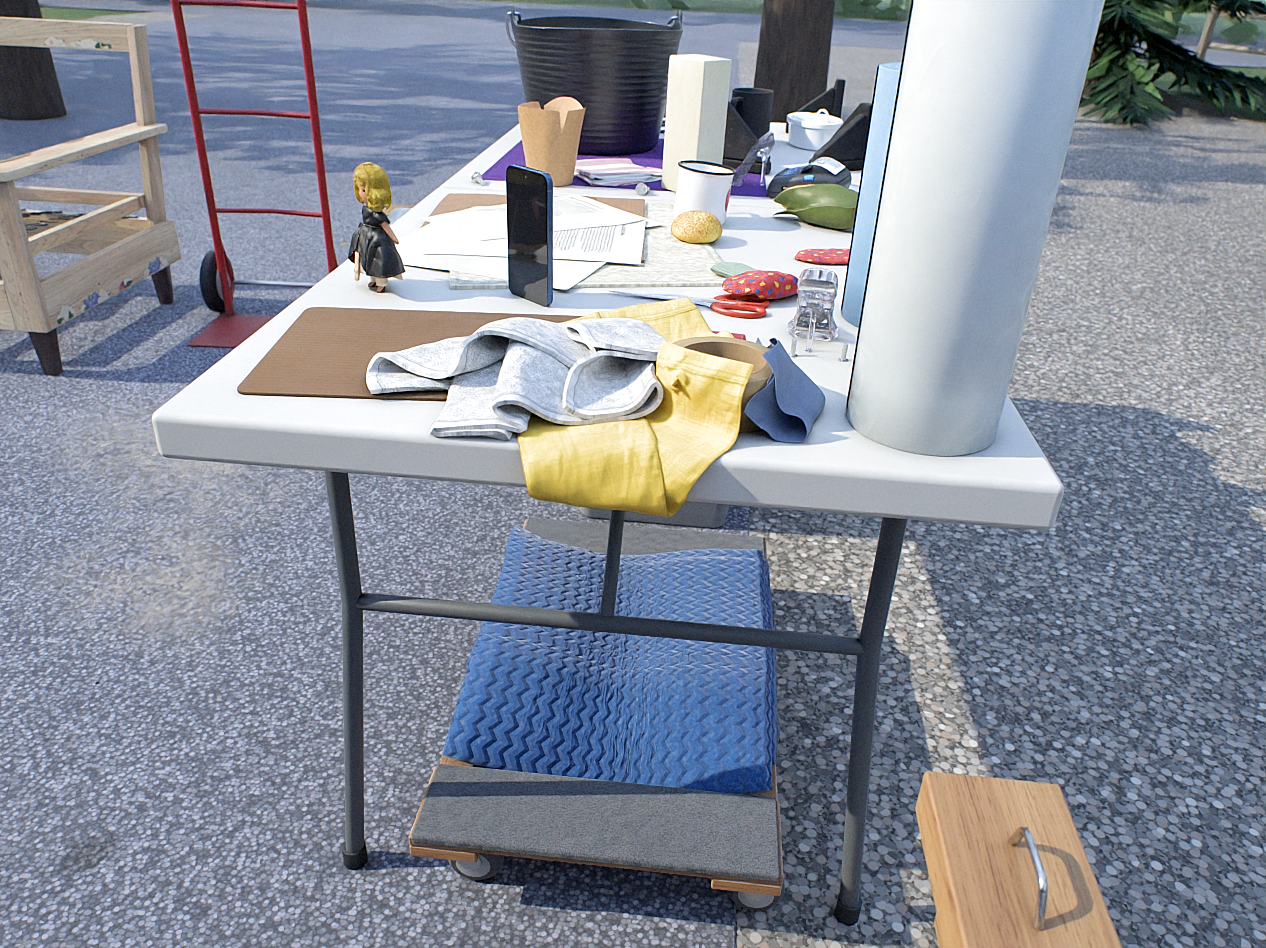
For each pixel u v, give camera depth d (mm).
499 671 1333
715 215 1412
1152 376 2977
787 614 1831
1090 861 1352
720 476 785
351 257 1124
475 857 1186
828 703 1617
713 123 1559
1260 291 3822
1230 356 3159
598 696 1350
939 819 613
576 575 1550
